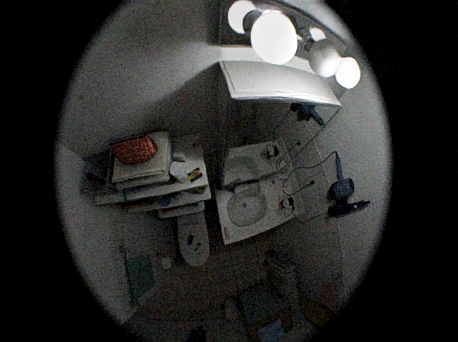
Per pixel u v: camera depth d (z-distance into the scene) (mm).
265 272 1454
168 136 384
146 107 312
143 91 263
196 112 404
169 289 1281
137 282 466
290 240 1162
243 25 162
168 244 1271
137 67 200
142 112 321
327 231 625
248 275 1442
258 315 752
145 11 109
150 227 970
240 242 1618
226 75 235
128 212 632
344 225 472
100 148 350
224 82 241
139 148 284
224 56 252
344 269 404
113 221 507
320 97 254
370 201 299
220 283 1389
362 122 317
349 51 190
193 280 1380
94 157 344
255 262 1514
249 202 1162
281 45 116
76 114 180
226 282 1398
